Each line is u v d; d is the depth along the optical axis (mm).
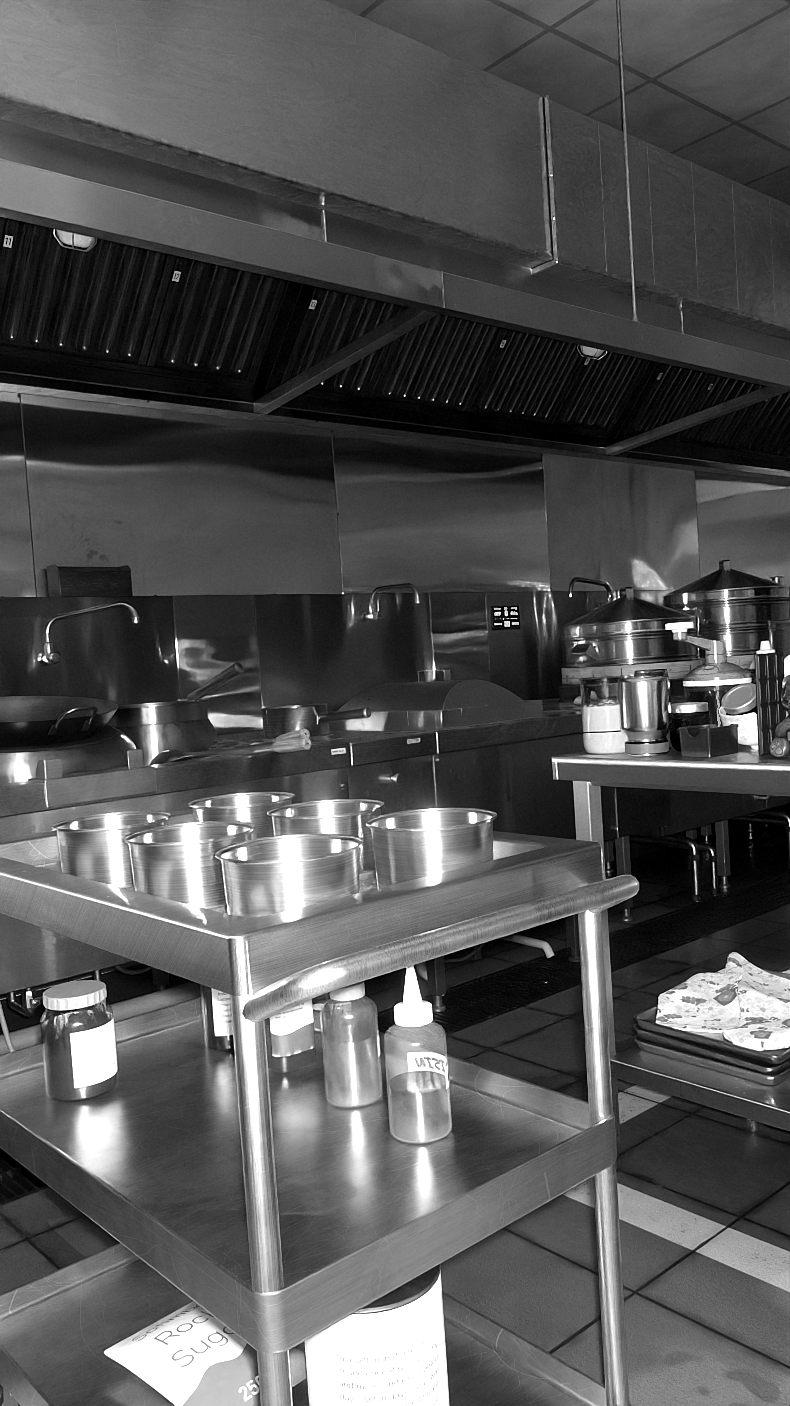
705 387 4938
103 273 3029
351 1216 1011
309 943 865
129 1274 1510
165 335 3283
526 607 4440
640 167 4176
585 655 4019
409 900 935
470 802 3061
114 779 2320
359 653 3858
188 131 2871
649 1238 1824
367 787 2815
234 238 2496
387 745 2833
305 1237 979
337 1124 1215
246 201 3108
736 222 4619
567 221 3888
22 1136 1197
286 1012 1370
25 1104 1333
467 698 3324
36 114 2632
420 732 2969
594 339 3355
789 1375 1464
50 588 3190
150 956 926
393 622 3964
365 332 3692
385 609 3939
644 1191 1982
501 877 1011
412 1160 1116
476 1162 1102
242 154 2982
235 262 2509
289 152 3087
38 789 2215
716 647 2078
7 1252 1915
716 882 4108
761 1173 2020
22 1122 1278
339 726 3549
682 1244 1799
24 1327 1401
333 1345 1110
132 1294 1460
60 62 2640
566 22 3798
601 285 4146
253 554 3703
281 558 3779
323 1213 1020
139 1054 1483
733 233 4603
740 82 4286
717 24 3871
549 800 3282
